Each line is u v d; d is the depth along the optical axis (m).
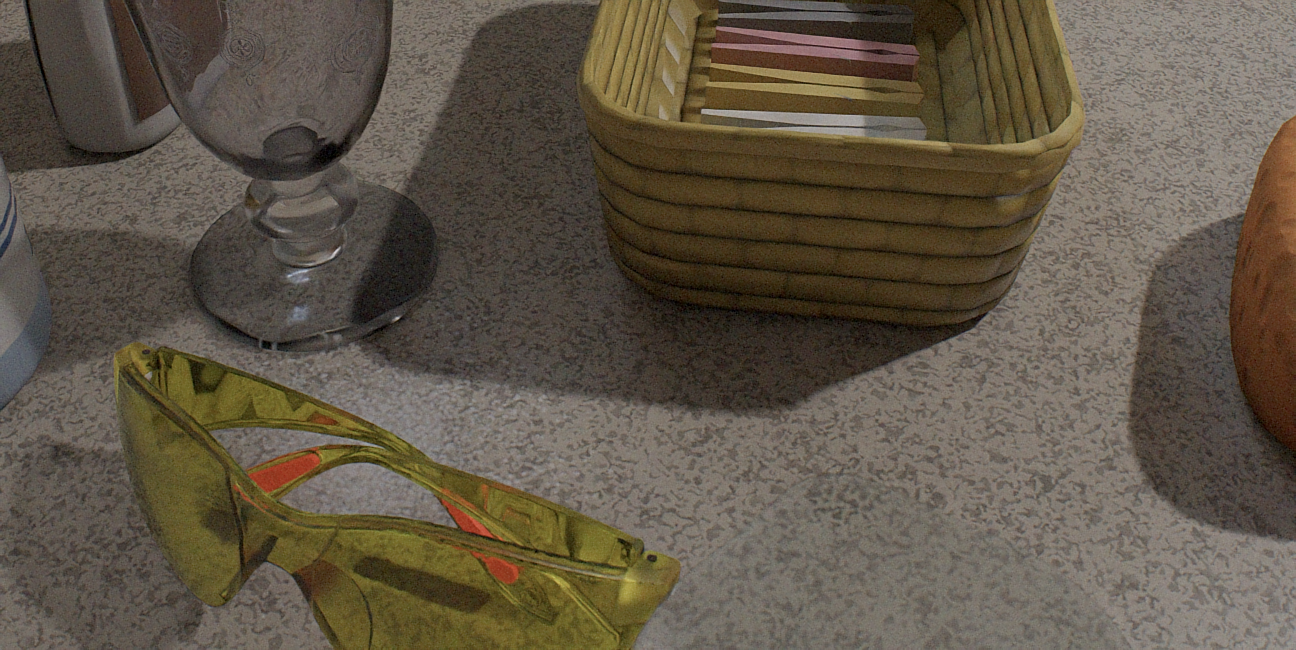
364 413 0.314
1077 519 0.263
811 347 0.322
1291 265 0.268
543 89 0.440
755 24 0.445
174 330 0.346
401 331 0.340
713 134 0.296
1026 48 0.344
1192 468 0.270
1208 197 0.356
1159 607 0.239
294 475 0.275
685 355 0.324
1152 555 0.251
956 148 0.282
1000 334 0.318
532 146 0.411
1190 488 0.265
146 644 0.256
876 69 0.415
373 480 0.295
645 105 0.405
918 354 0.316
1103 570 0.250
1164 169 0.370
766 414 0.303
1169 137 0.384
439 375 0.325
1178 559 0.249
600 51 0.334
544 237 0.371
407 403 0.317
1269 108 0.391
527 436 0.304
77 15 0.391
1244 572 0.242
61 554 0.279
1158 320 0.315
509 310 0.344
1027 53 0.342
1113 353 0.307
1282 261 0.272
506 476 0.294
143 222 0.390
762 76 0.412
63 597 0.268
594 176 0.394
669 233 0.320
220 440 0.309
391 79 0.452
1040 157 0.279
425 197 0.391
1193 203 0.354
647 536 0.275
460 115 0.429
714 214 0.312
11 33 0.503
